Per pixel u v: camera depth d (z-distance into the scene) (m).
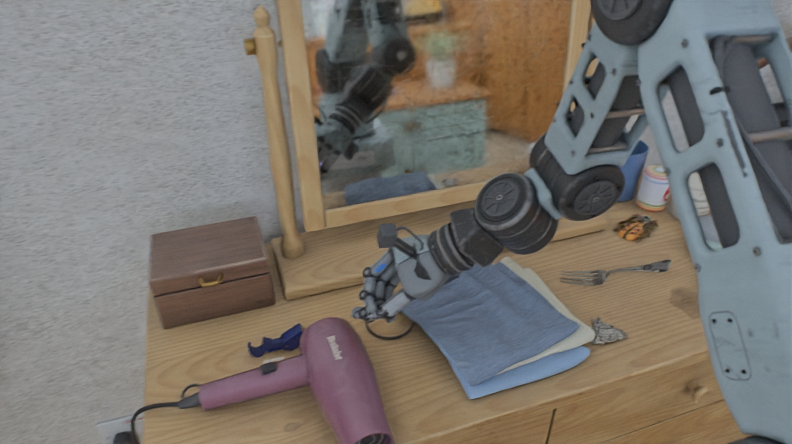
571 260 0.941
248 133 0.898
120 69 0.786
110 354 1.032
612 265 0.929
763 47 0.392
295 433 0.664
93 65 0.772
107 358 1.034
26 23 0.719
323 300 0.862
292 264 0.902
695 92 0.369
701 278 0.388
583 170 0.552
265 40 0.725
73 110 0.794
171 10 0.769
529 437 0.771
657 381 0.807
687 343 0.779
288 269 0.892
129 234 0.921
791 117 0.379
